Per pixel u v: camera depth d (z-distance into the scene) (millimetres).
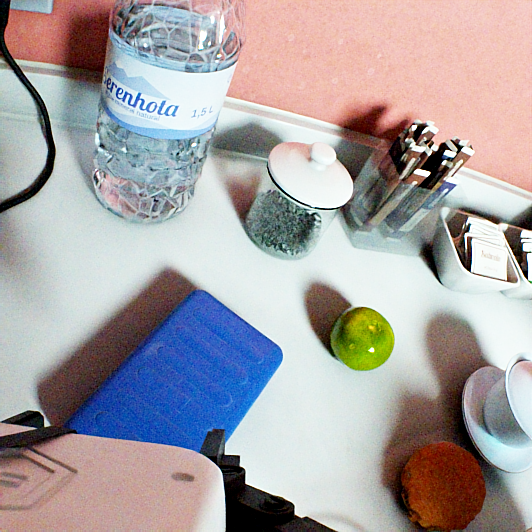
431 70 449
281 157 386
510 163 573
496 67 445
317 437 341
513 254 532
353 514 311
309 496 309
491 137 533
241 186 480
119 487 81
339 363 391
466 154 430
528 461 376
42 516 62
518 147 548
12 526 56
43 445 97
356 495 322
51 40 375
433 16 394
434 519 301
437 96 478
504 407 355
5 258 328
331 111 490
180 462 101
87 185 404
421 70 449
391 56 434
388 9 388
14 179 376
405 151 423
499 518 348
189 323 322
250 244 435
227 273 405
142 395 278
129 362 288
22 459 87
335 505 311
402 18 396
